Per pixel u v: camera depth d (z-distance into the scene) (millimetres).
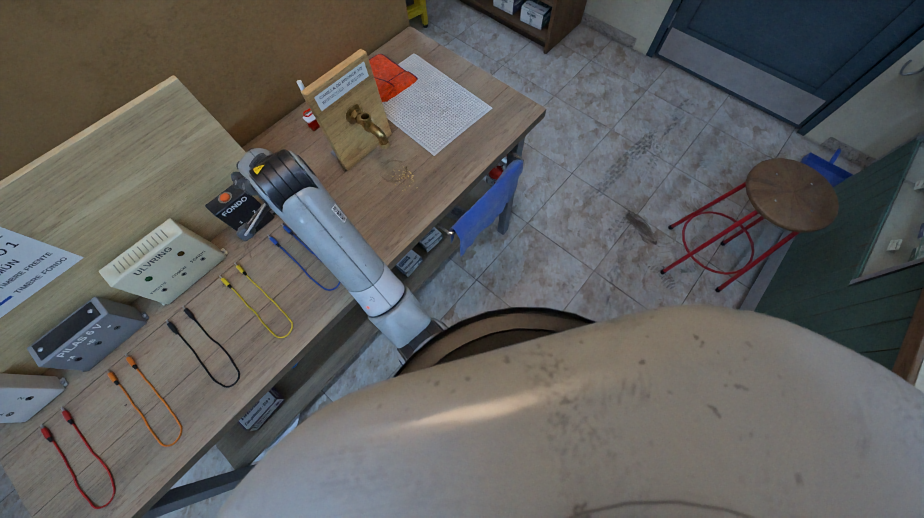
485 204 1016
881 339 877
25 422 754
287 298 859
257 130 1049
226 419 755
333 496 71
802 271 1391
